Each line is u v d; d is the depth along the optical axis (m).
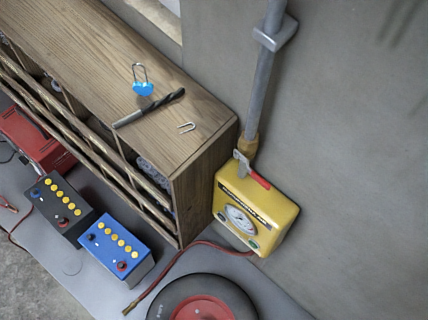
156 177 0.917
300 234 1.022
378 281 0.917
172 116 0.822
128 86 0.843
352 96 0.582
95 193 1.581
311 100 0.645
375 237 0.796
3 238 2.328
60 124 1.121
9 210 1.559
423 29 0.453
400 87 0.520
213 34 0.706
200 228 1.190
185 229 1.076
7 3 0.901
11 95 1.329
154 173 0.920
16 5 0.900
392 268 0.836
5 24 0.885
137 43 0.874
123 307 1.446
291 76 0.640
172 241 1.178
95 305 1.449
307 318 1.434
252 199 0.908
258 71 0.613
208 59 0.767
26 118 1.427
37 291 2.236
